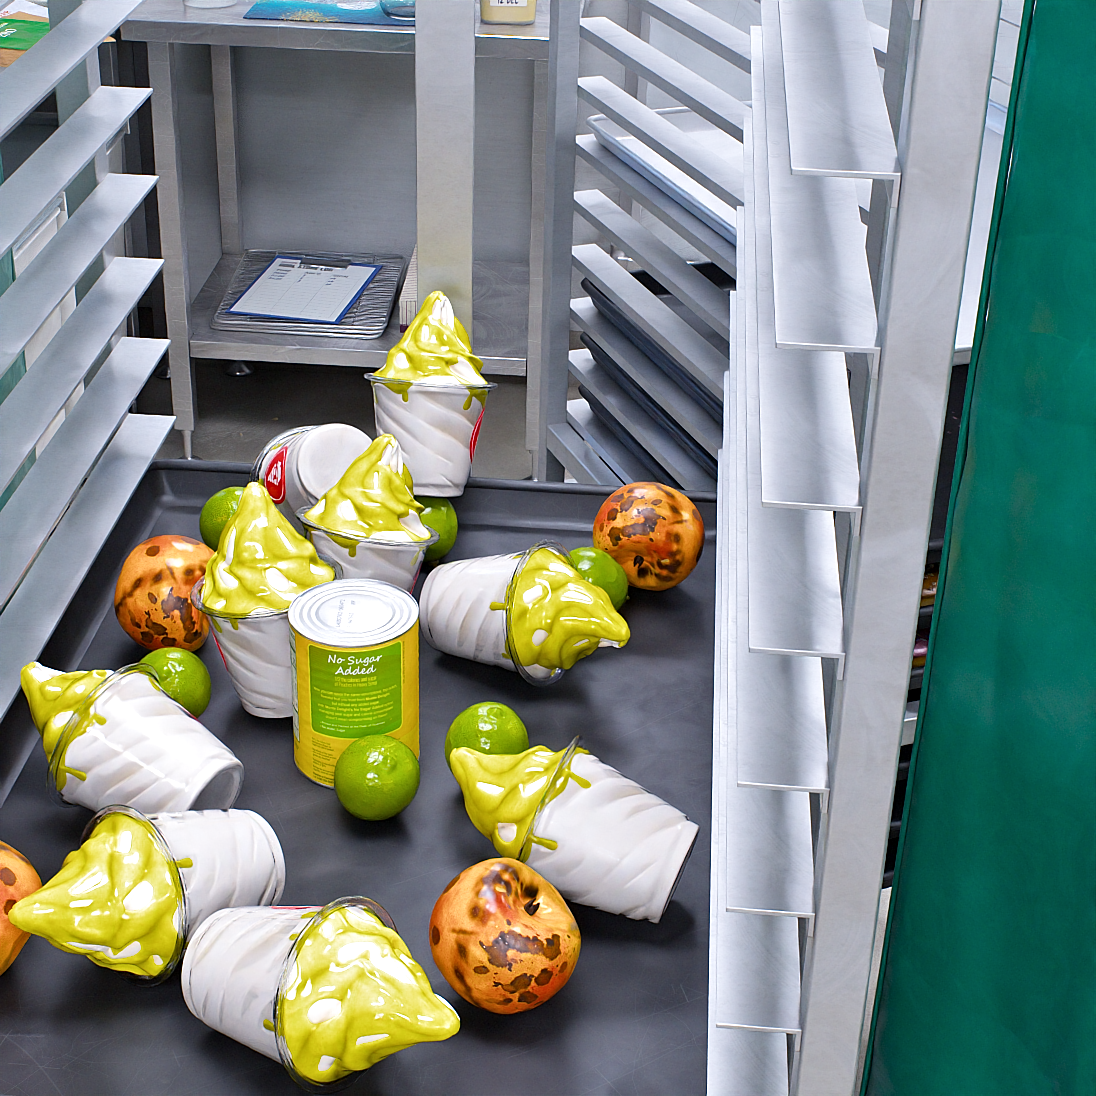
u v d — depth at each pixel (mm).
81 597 1328
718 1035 917
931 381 686
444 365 1363
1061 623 953
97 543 1309
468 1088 965
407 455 1372
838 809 775
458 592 1265
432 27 1321
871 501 710
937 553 1678
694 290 1897
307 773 1182
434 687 1275
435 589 1279
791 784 774
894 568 722
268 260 4154
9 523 1201
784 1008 843
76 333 1301
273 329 3830
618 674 1294
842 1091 845
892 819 1847
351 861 1116
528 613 1237
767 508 843
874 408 694
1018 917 1032
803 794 873
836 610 770
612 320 2123
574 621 1235
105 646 1308
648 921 1077
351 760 1125
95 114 1307
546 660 1249
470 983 980
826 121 701
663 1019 1010
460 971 980
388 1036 922
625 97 2022
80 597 1327
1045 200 905
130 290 1368
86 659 1294
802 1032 833
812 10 840
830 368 820
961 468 1007
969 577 1011
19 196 1163
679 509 1347
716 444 1887
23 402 1206
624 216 2075
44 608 1235
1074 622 945
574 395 4288
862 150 673
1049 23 882
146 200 4124
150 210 4134
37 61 1189
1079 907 985
